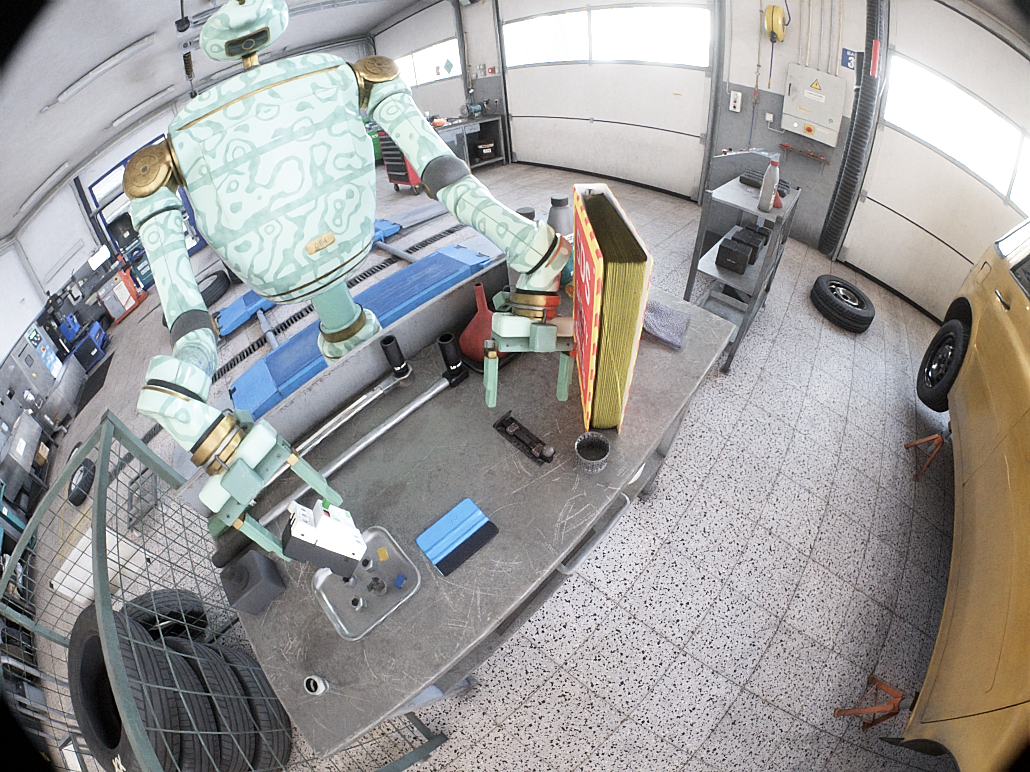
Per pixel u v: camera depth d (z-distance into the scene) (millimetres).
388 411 616
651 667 891
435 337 735
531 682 897
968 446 672
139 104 1905
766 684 751
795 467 1324
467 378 658
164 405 204
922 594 725
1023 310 398
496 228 478
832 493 1200
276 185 446
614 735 738
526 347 477
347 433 587
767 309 2111
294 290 568
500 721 801
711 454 1433
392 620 374
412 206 3925
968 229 1241
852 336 1886
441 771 657
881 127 1485
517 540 449
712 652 887
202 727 351
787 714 641
